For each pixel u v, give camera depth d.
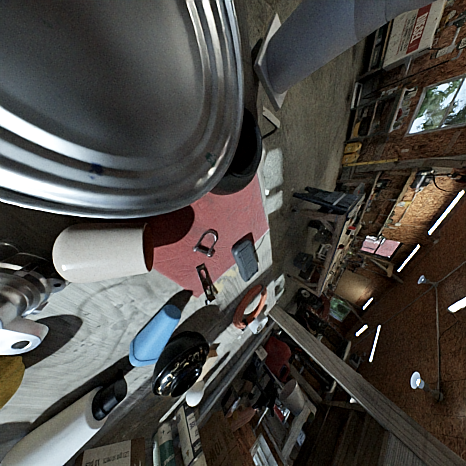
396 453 0.330
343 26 0.157
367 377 3.047
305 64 0.206
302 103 1.739
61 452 0.164
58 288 0.131
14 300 0.101
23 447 0.158
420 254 3.519
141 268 0.147
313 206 3.303
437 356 1.629
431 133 2.545
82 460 0.246
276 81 0.245
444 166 2.460
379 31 2.158
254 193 0.343
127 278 0.212
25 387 0.167
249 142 0.179
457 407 1.152
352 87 2.587
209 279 0.338
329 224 2.106
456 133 2.327
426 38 1.831
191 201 0.050
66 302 0.171
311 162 2.459
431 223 3.160
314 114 2.009
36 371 0.170
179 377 0.255
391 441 0.347
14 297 0.101
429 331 1.965
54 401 0.195
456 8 1.783
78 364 0.203
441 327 1.790
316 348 0.569
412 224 3.438
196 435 0.395
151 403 0.352
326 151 2.746
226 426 0.748
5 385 0.125
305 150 2.179
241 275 0.402
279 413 1.685
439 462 0.300
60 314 0.170
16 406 0.166
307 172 2.484
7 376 0.127
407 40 1.953
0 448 0.165
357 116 2.897
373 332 4.073
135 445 0.344
